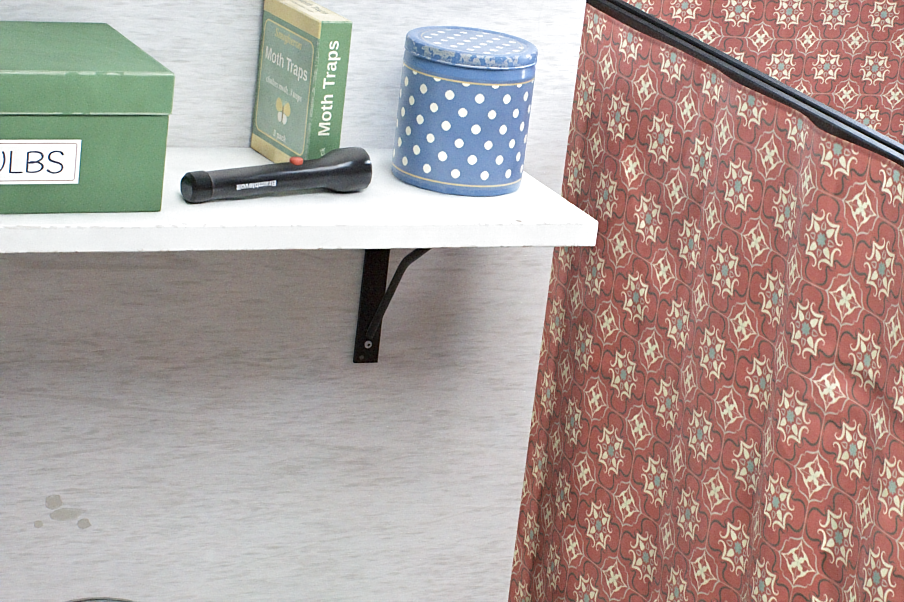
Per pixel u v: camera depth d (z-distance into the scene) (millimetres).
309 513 2321
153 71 1930
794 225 2071
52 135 1905
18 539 2206
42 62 1913
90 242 1914
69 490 2212
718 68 2216
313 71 2073
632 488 2332
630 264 2327
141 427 2223
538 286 2351
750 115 2133
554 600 2455
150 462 2237
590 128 2395
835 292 2012
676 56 2255
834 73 3444
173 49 2129
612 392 2357
